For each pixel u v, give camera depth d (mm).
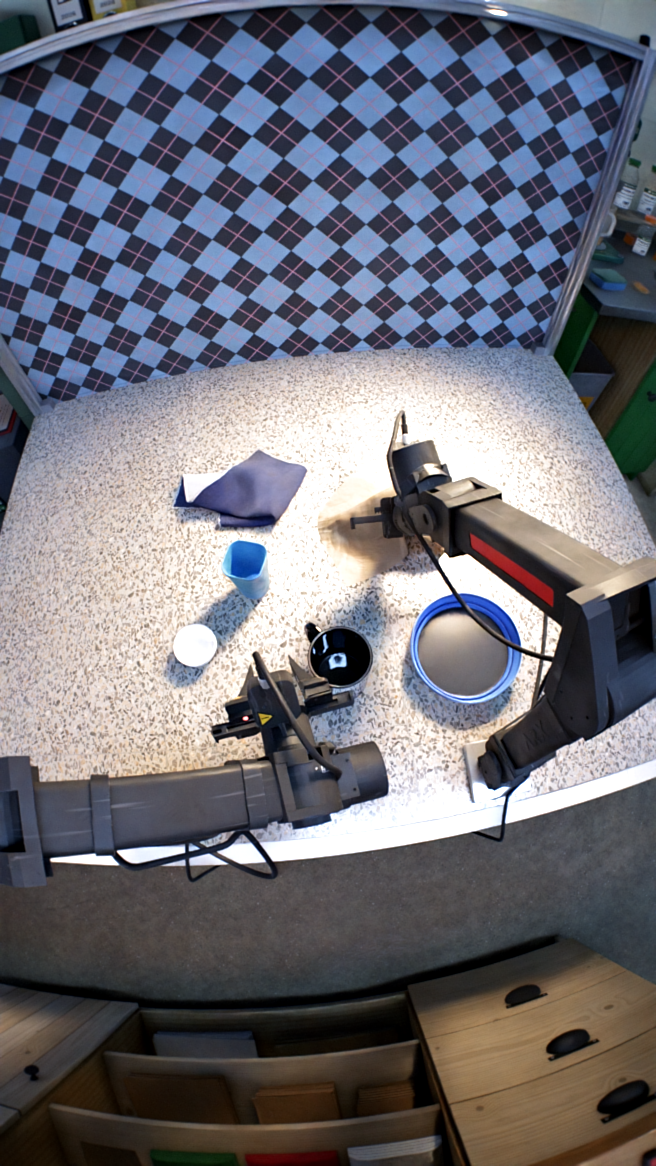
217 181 584
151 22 282
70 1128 405
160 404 951
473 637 718
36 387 914
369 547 773
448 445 885
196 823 293
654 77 589
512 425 911
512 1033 623
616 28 478
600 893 1125
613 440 1445
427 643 718
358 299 874
